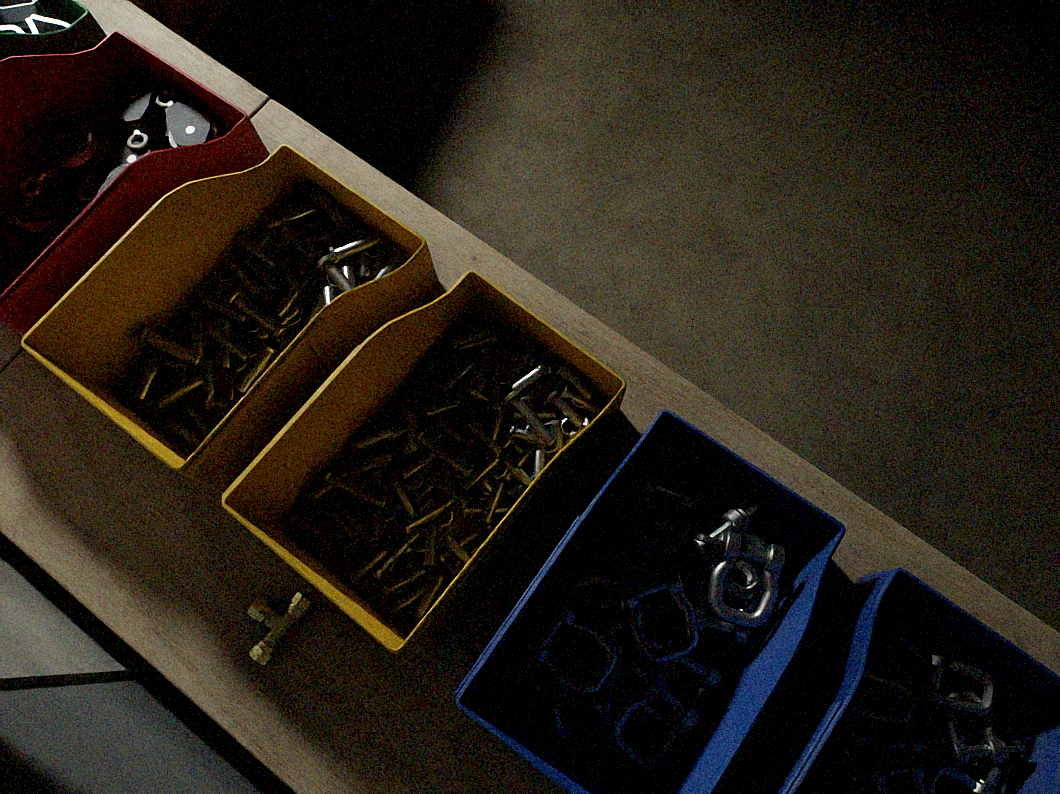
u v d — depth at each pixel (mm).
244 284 644
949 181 1508
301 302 657
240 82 733
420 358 628
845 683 480
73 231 559
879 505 1335
